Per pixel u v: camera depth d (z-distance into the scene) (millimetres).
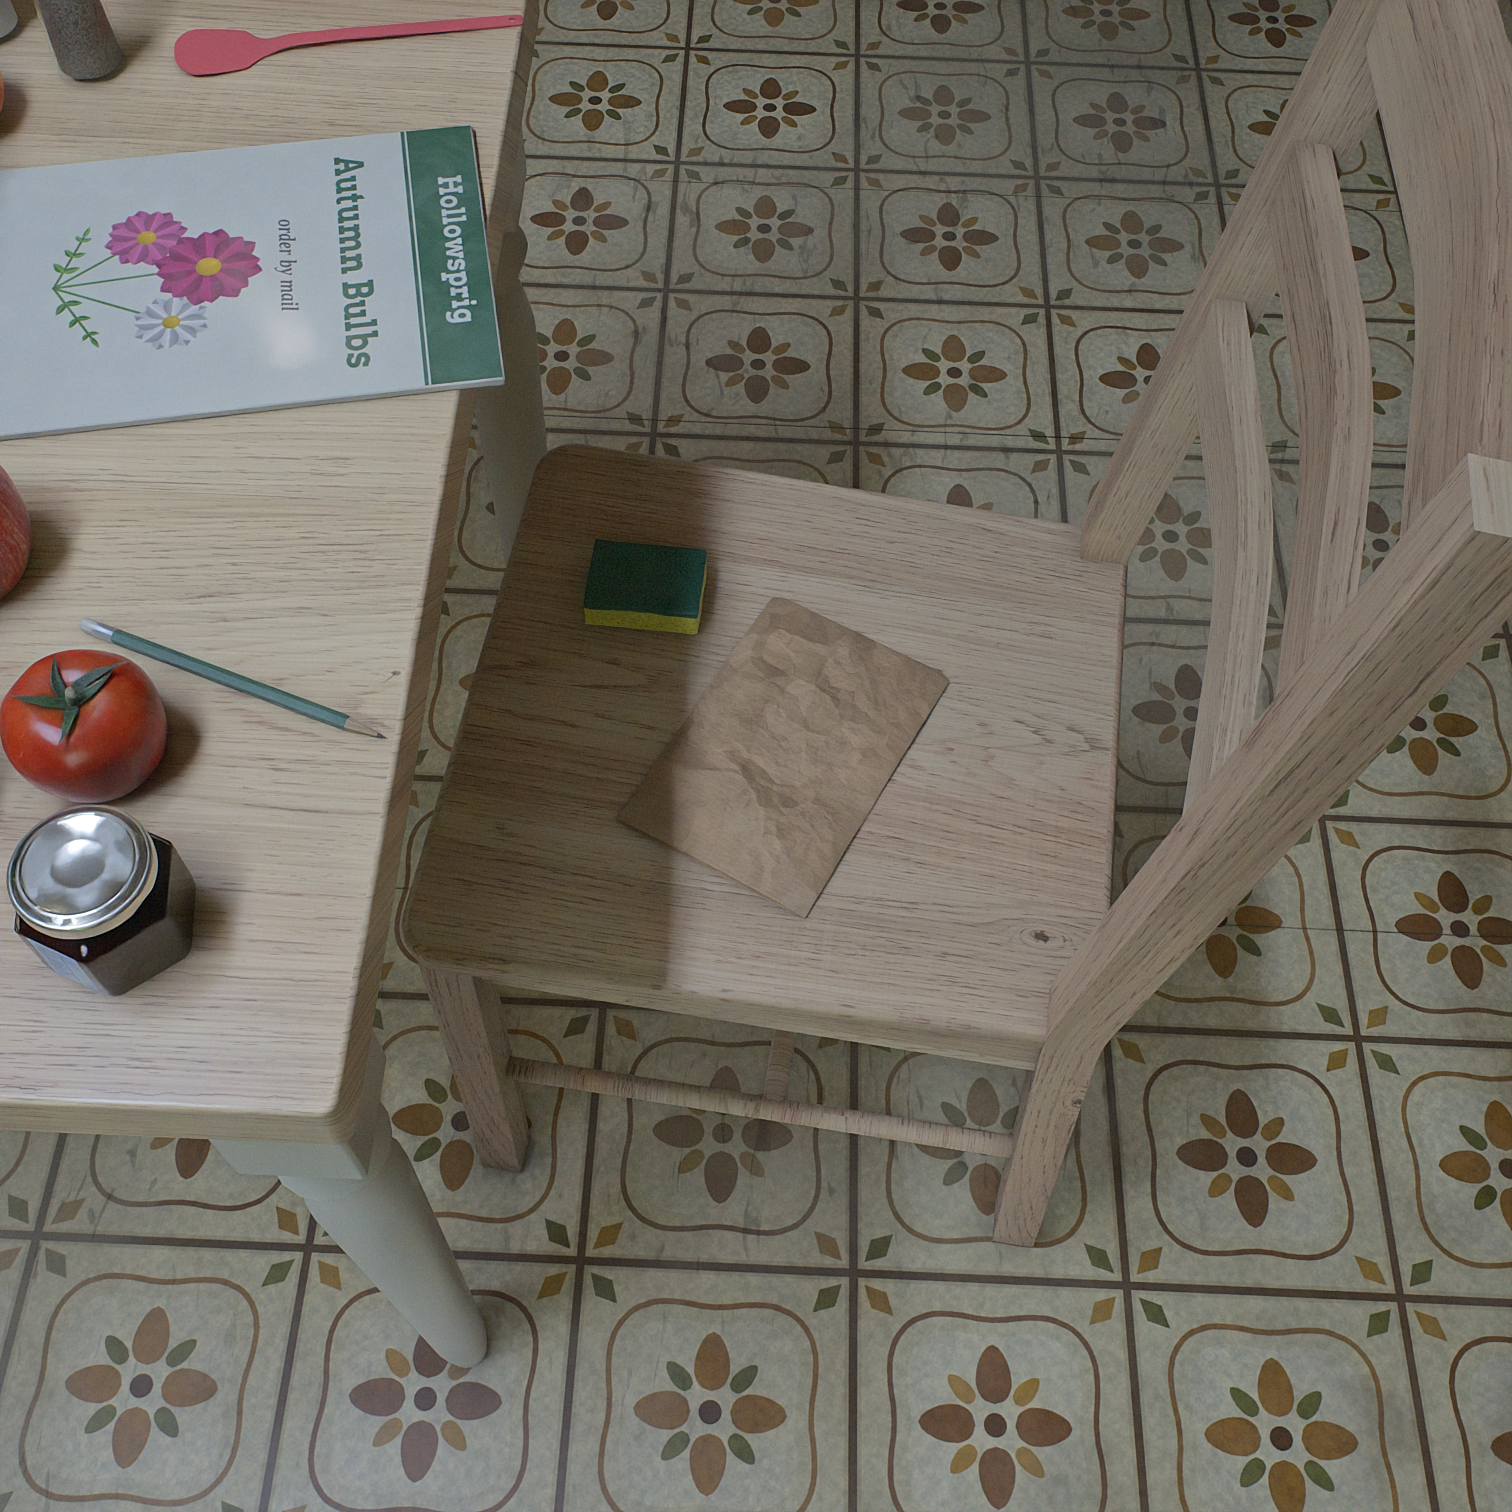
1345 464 722
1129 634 1671
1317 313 785
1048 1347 1308
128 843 625
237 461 796
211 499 784
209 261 860
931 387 1843
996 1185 1375
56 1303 1313
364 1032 671
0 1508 1235
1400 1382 1299
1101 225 1985
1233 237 904
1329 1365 1305
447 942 987
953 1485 1255
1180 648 1663
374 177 896
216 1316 1310
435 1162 1377
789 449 1792
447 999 1053
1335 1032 1451
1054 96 2109
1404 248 1973
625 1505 1244
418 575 762
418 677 750
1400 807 1571
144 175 893
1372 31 774
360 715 722
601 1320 1313
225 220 876
